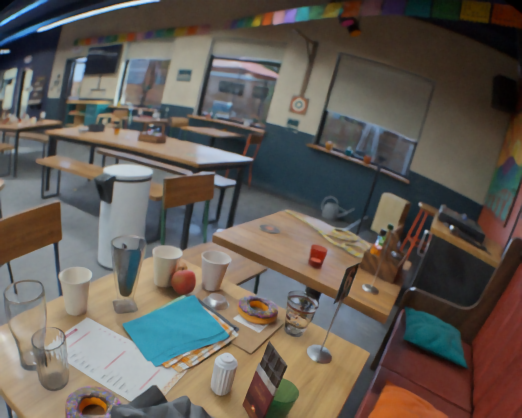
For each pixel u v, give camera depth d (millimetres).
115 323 789
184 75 5049
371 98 4036
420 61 3405
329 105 4355
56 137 3181
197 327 813
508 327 1309
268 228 1532
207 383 712
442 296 1929
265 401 619
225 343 817
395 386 1238
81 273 779
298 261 1315
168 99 5396
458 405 1337
